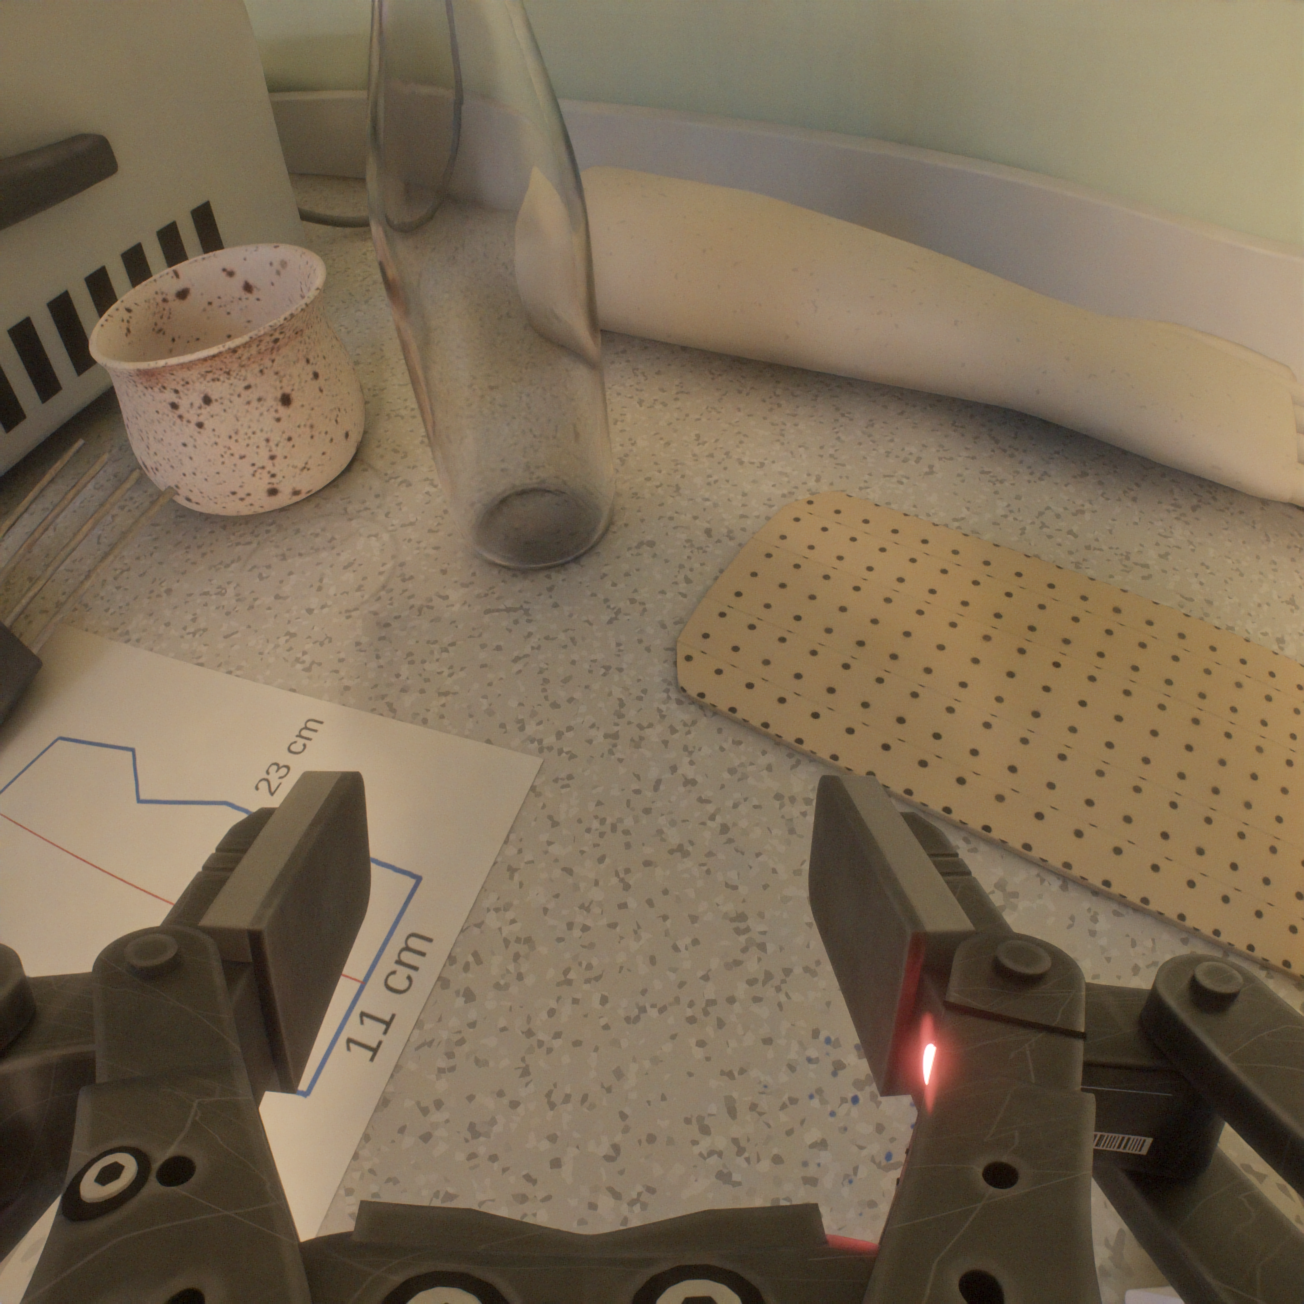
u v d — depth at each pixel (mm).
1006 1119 54
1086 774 238
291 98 547
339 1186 180
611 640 285
